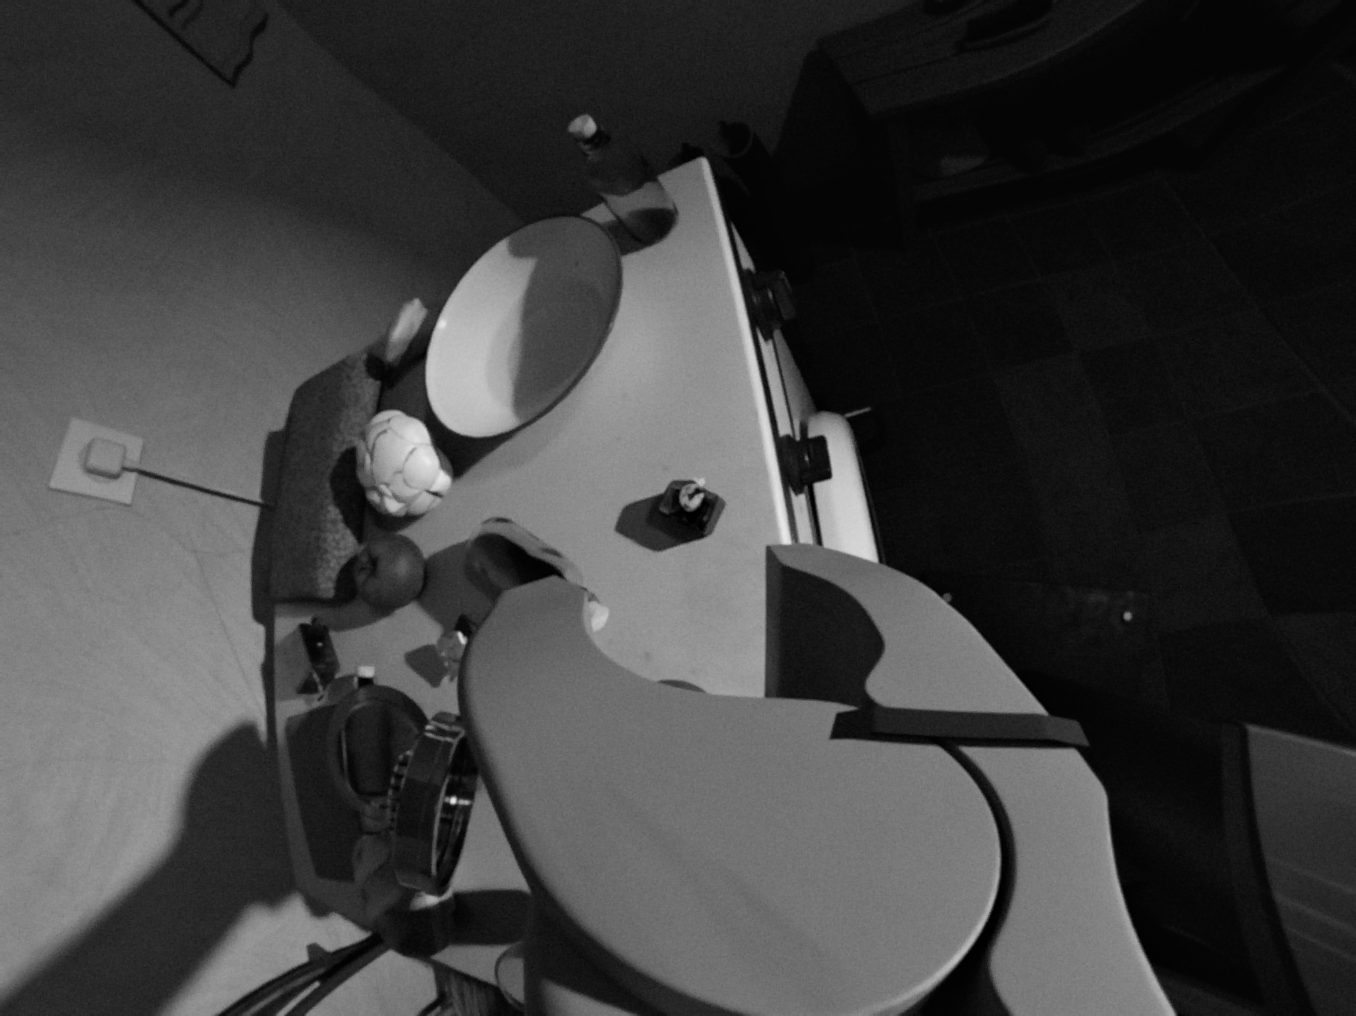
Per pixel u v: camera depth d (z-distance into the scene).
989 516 0.918
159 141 0.469
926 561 0.962
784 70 0.908
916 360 1.043
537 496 0.341
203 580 0.493
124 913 0.335
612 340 0.338
